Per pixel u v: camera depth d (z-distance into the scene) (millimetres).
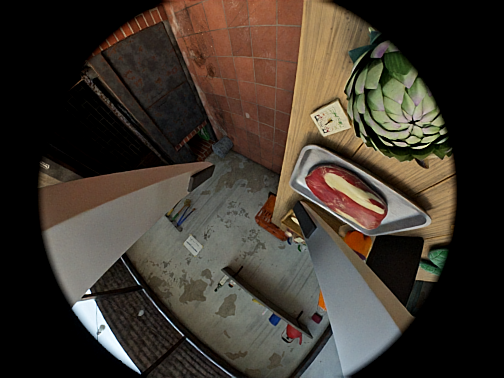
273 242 1567
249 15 539
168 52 952
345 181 248
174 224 1810
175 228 1803
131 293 1280
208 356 1045
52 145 895
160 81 1074
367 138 102
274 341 1108
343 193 275
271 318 1117
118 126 1409
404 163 163
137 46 739
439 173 126
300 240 819
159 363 709
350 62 120
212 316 1291
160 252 1681
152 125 1258
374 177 200
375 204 229
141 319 1059
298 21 462
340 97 164
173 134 1549
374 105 70
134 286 1346
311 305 1218
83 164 1285
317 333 1078
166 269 1575
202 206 1890
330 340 1020
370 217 267
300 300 1259
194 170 60
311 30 115
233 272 1448
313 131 246
